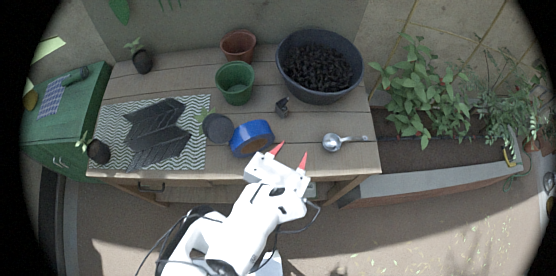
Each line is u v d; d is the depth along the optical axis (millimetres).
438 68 1152
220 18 805
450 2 714
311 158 798
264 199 435
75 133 736
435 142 1317
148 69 874
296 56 841
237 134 680
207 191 1324
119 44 807
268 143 763
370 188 1139
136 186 1063
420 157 1273
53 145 734
